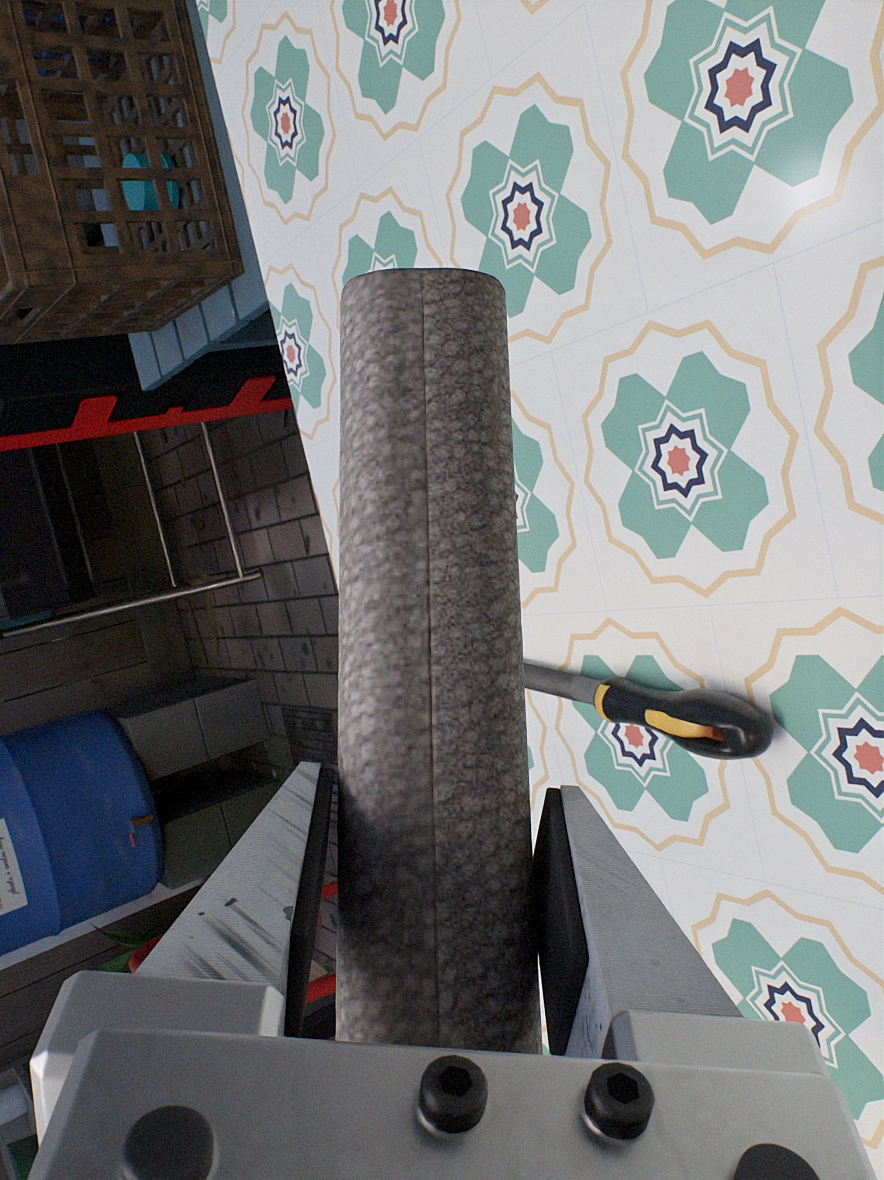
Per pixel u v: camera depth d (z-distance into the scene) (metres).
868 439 0.424
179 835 2.811
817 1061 0.096
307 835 0.126
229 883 0.115
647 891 0.123
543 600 0.627
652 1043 0.096
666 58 0.459
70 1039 0.088
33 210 1.058
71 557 2.580
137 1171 0.063
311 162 0.723
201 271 1.166
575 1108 0.073
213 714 2.886
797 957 0.527
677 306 0.488
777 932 0.534
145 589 3.311
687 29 0.447
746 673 0.508
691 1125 0.073
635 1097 0.072
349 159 0.683
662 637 0.551
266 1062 0.073
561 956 0.121
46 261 1.065
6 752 2.620
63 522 2.579
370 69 0.640
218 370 2.013
